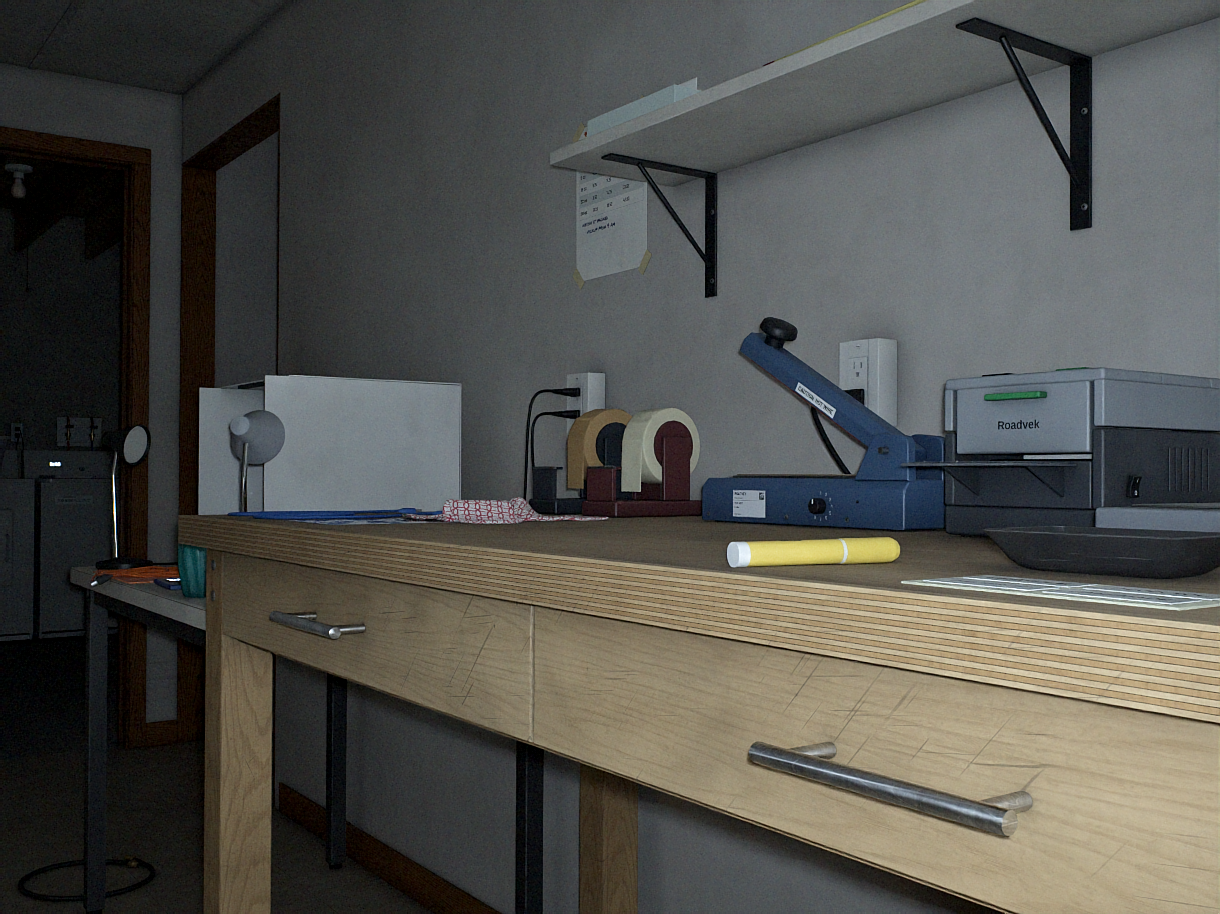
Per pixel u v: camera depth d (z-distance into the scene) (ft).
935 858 2.038
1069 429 3.468
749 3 6.018
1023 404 3.595
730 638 2.324
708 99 5.039
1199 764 1.667
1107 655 1.676
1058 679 1.737
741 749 2.442
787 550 2.517
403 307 9.221
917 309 5.124
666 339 6.541
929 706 2.052
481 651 3.322
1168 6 3.977
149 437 8.718
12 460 23.661
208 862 5.296
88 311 25.001
